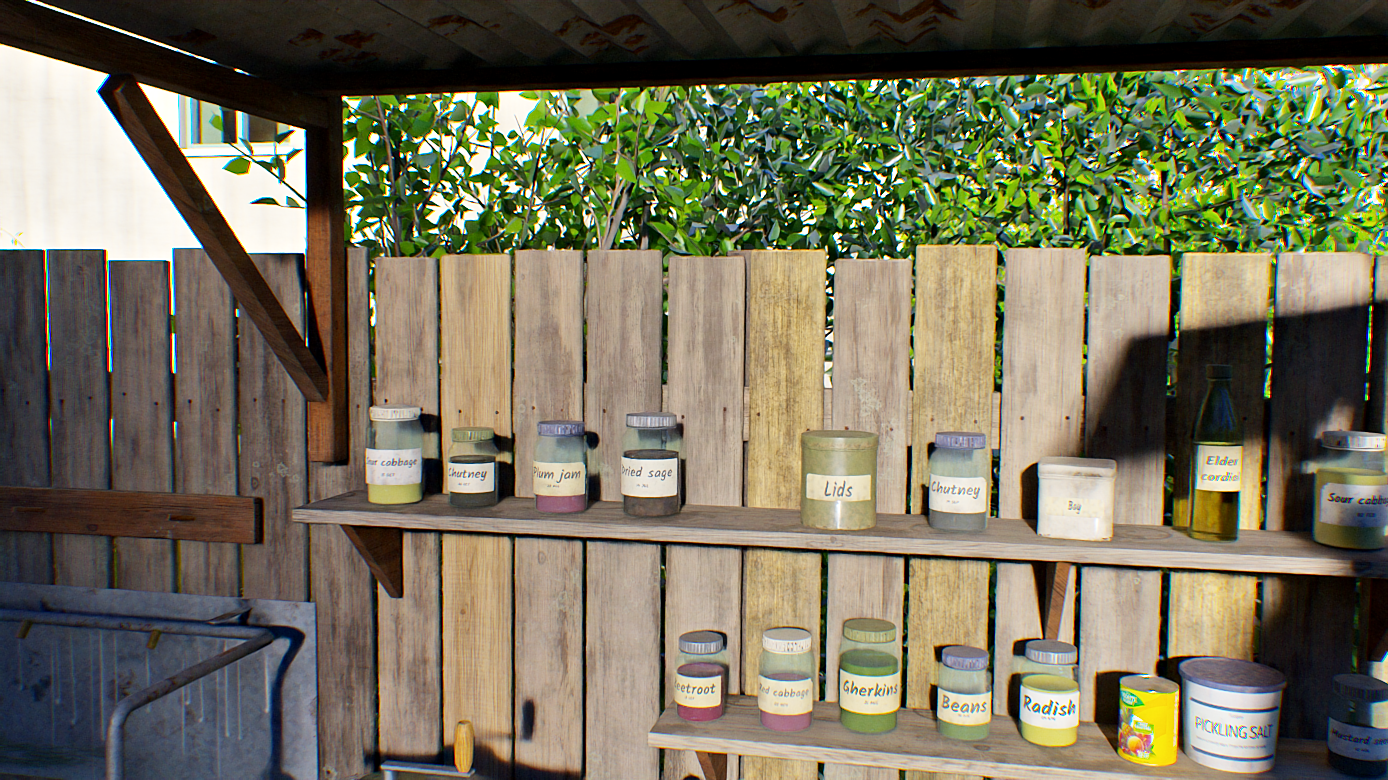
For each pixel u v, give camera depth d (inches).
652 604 73.45
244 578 79.40
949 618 69.58
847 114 117.48
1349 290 63.92
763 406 71.15
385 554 74.29
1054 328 67.24
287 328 69.80
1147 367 66.38
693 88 104.74
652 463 66.45
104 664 81.71
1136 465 66.85
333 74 70.22
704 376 71.80
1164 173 106.20
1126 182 99.91
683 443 72.36
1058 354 67.29
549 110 154.31
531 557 74.91
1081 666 68.23
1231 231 110.88
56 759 83.07
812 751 63.56
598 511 69.05
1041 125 97.50
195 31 62.90
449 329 75.11
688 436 72.26
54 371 81.40
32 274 81.32
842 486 63.71
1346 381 64.25
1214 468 60.84
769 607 71.89
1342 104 94.00
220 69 62.57
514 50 67.42
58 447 81.74
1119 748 62.55
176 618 80.26
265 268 77.55
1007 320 67.76
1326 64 60.09
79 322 80.73
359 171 167.21
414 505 70.54
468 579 75.97
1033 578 68.41
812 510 64.54
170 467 80.08
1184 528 65.34
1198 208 97.14
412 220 147.63
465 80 68.50
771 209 109.54
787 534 63.06
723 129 99.73
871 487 64.55
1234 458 60.75
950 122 102.77
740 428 71.58
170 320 79.67
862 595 70.62
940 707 65.16
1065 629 68.22
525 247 157.11
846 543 62.42
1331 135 102.47
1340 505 59.49
